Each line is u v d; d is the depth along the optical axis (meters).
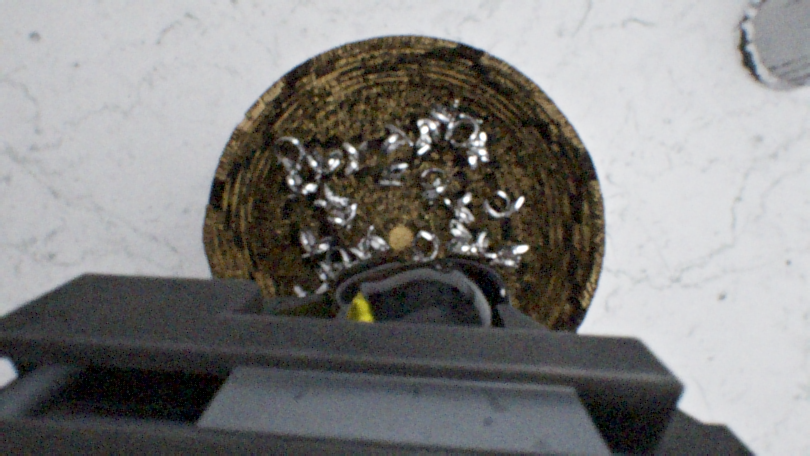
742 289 0.253
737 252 0.250
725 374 0.263
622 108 0.239
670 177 0.244
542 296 0.241
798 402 0.264
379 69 0.213
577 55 0.235
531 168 0.240
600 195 0.194
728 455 0.053
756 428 0.269
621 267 0.255
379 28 0.238
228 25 0.242
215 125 0.252
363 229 0.256
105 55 0.248
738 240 0.249
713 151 0.240
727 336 0.259
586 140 0.243
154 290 0.050
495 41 0.236
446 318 0.075
